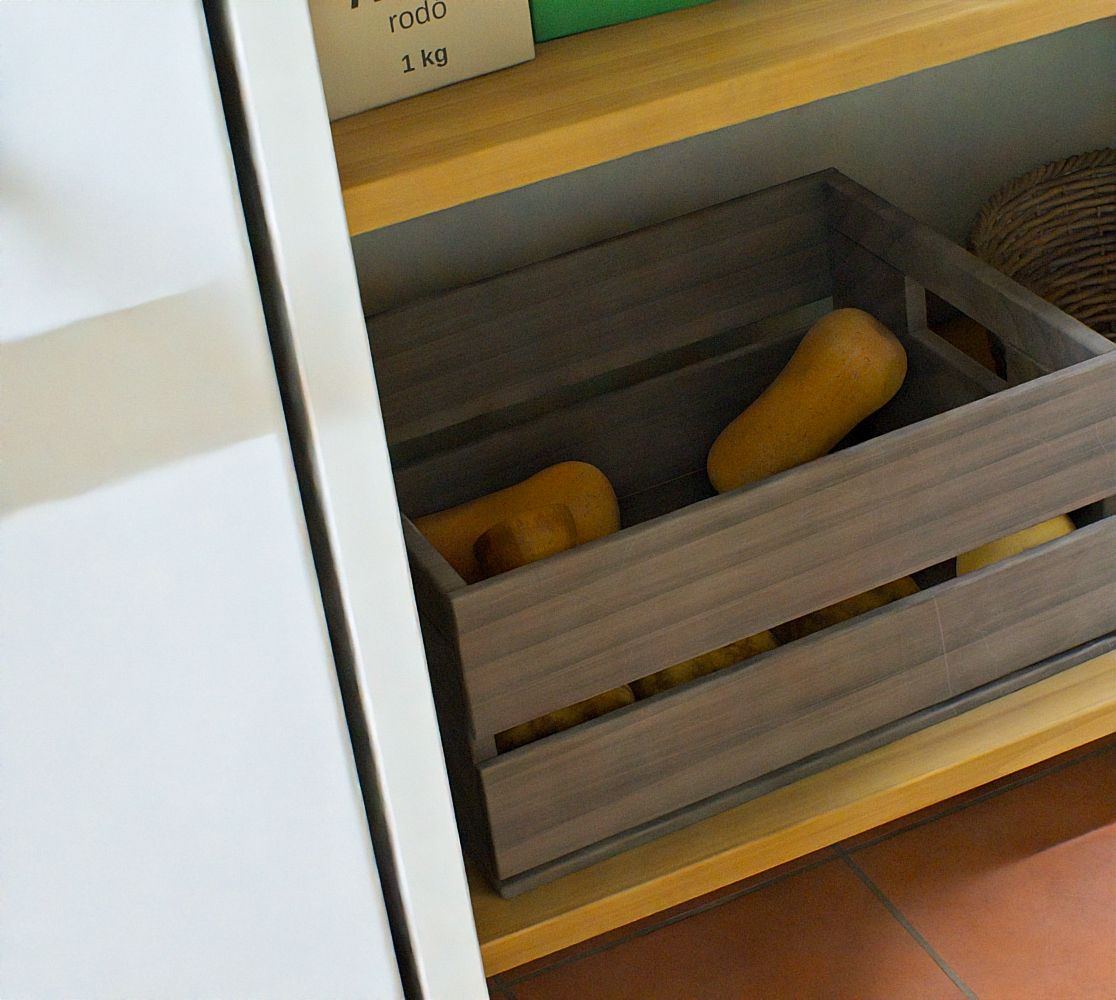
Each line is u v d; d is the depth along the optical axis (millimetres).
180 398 807
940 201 1618
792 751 1259
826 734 1264
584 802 1214
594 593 1164
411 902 935
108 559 821
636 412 1472
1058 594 1293
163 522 823
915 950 1332
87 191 764
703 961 1345
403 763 906
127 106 758
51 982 883
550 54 1094
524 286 1404
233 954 910
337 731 886
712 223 1440
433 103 1063
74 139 756
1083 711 1289
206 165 776
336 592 877
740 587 1200
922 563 1244
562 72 1075
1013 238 1517
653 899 1224
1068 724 1287
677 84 1049
